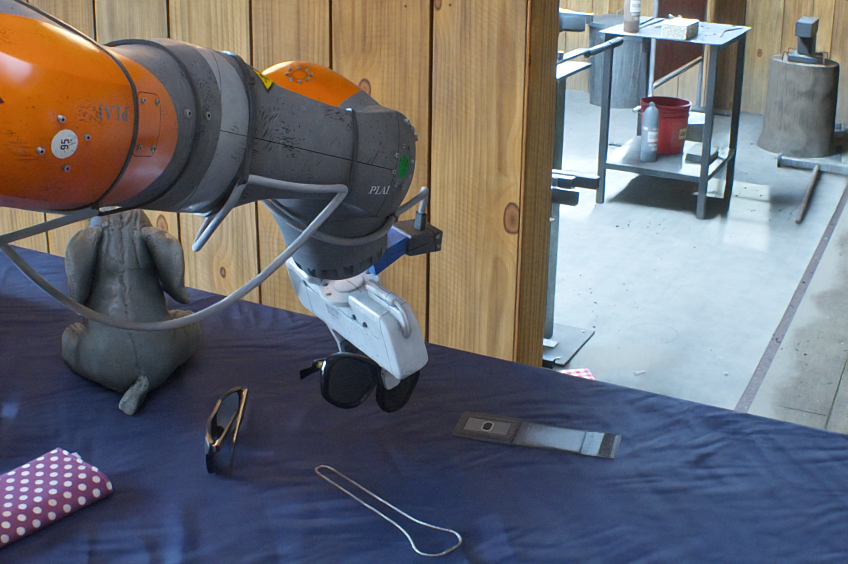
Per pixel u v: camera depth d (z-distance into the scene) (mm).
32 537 1024
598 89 7144
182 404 1299
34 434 1217
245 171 838
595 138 6336
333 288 1116
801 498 1112
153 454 1186
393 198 992
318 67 1009
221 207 868
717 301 3986
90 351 1291
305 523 1068
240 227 2042
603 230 4743
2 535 1002
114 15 2029
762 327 3762
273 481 1141
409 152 995
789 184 5507
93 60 663
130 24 2018
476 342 1880
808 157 6036
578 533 1057
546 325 3570
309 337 1491
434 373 1392
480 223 1805
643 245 4565
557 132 3355
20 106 613
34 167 630
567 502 1110
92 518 1061
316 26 1833
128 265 1292
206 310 878
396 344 1055
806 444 1220
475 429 1245
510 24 1673
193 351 1403
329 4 1809
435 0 1718
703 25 5166
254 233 2030
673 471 1168
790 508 1094
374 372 1150
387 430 1250
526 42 1672
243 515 1078
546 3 1698
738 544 1035
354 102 984
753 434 1244
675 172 4906
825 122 6013
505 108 1721
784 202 5200
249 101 841
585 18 2036
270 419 1270
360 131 931
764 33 6942
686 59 6607
